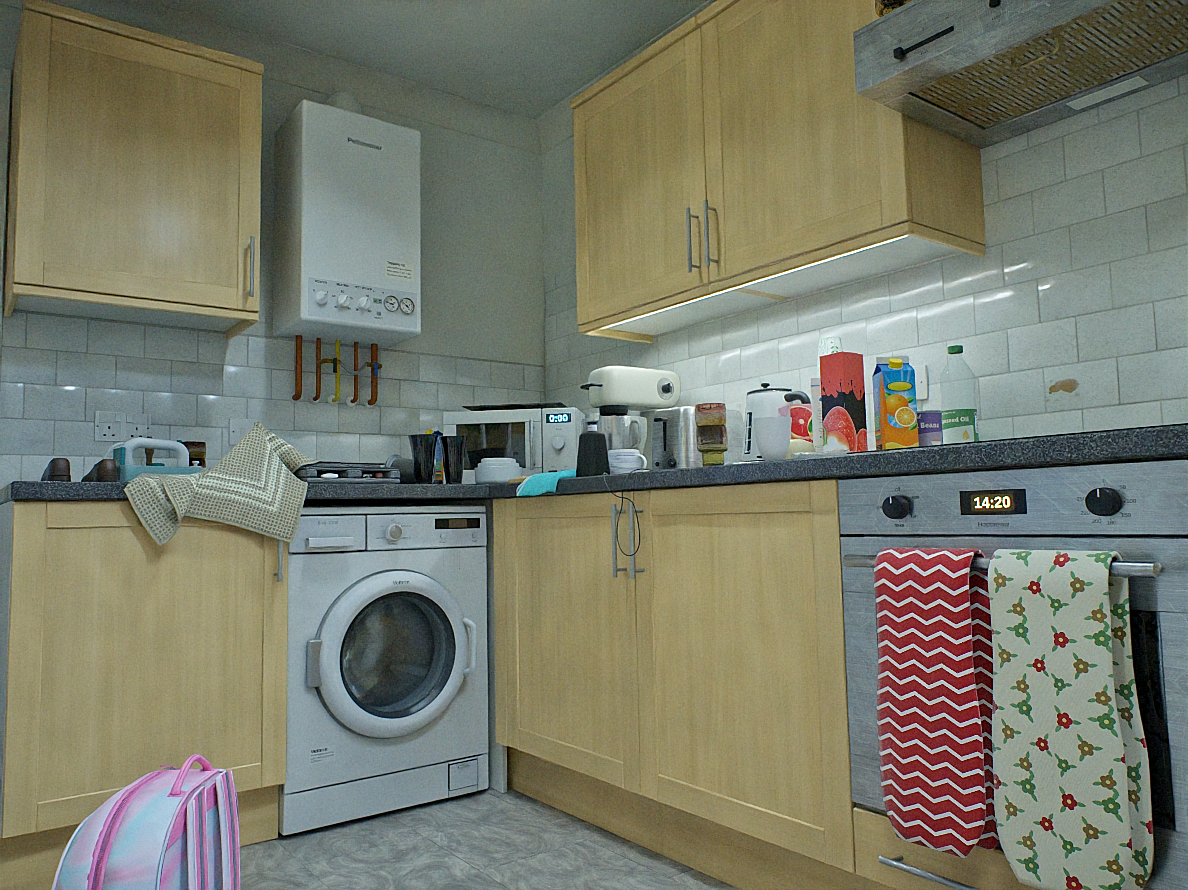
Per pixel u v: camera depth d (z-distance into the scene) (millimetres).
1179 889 1170
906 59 1679
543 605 2413
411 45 2922
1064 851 1209
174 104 2451
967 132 1964
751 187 2226
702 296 2363
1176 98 1737
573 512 2307
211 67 2516
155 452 2630
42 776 1907
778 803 1728
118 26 2362
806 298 2463
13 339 2437
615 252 2667
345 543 2347
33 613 1917
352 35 2855
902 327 2214
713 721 1878
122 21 2665
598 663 2207
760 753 1770
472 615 2593
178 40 2453
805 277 2292
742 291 2421
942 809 1357
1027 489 1352
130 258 2351
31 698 1902
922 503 1494
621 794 2210
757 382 2599
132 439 2433
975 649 1386
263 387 2839
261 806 2230
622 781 2107
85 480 2139
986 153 2051
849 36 1999
